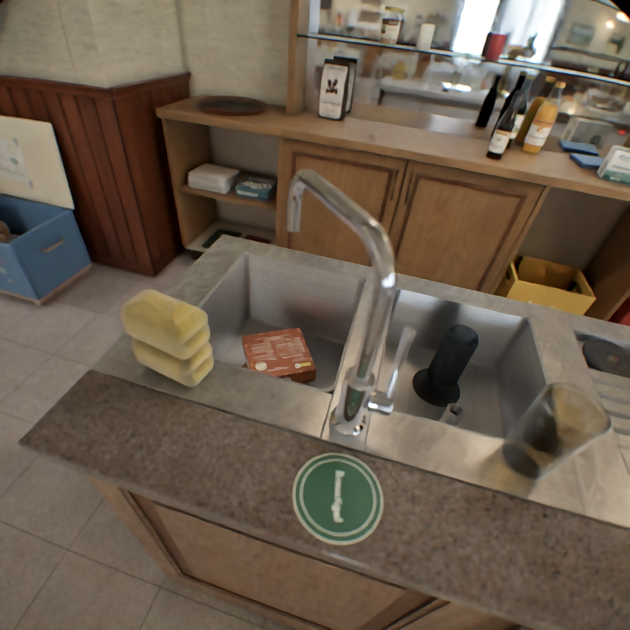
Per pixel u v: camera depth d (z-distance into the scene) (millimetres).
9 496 1203
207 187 2014
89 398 491
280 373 710
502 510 424
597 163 1582
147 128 1804
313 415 502
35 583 1032
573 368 616
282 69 1860
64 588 1031
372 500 419
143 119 1769
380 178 1656
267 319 918
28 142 1749
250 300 890
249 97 1992
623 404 566
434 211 1685
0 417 1415
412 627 595
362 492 426
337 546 382
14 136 1751
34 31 1446
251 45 1827
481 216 1639
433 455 471
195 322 457
